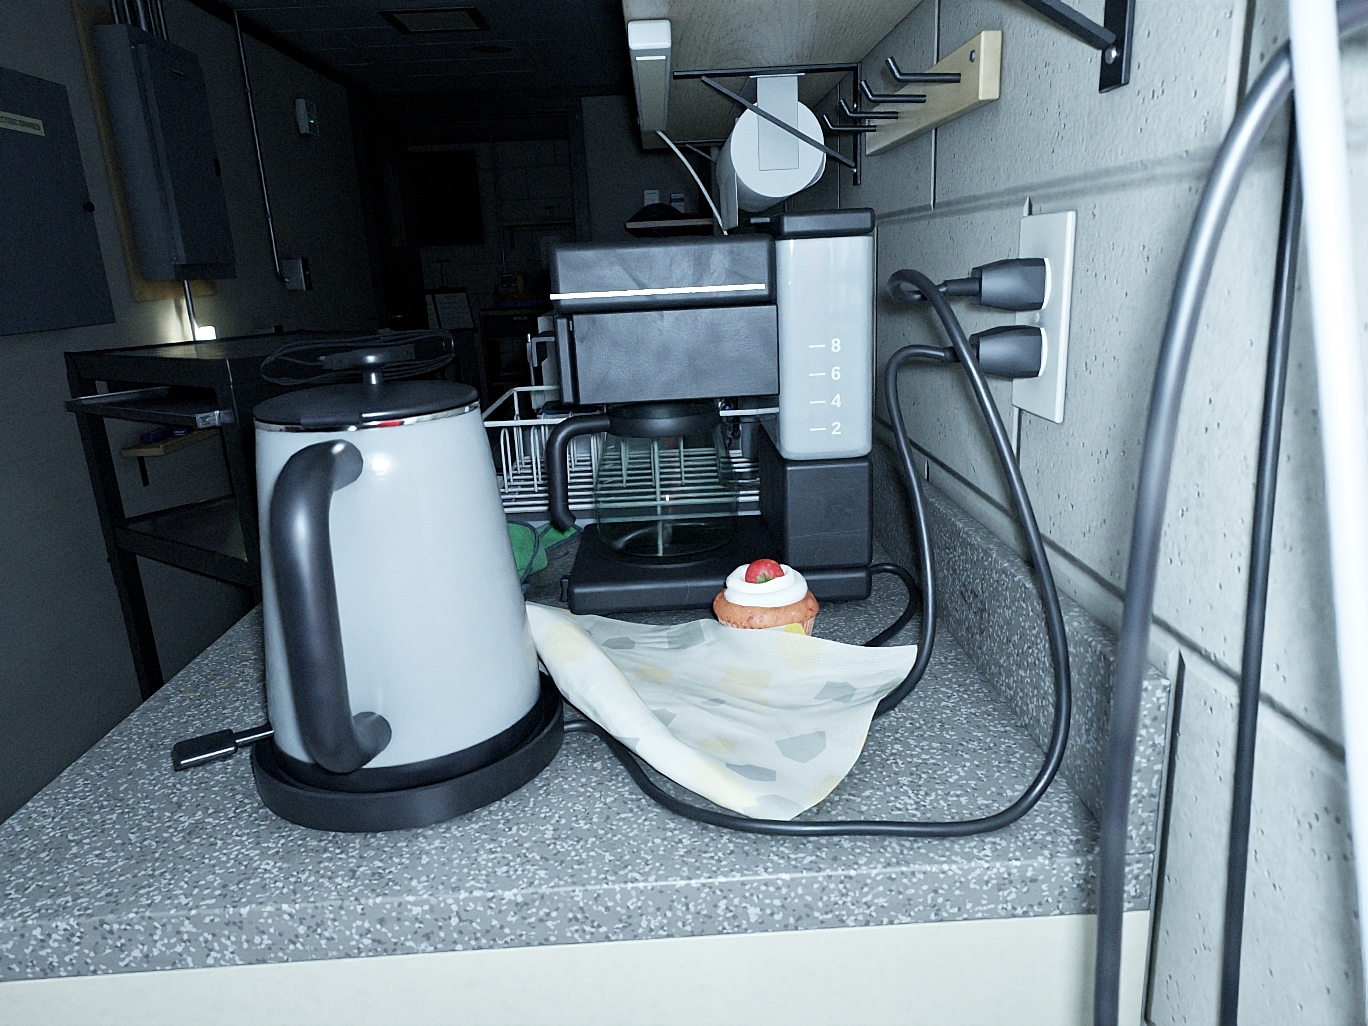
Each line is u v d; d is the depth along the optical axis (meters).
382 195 4.201
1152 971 0.462
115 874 0.471
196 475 2.699
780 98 1.015
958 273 0.700
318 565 0.411
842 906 0.450
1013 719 0.578
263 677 0.693
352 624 0.481
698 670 0.661
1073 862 0.447
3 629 1.902
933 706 0.599
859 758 0.542
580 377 0.712
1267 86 0.197
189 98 2.547
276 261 3.312
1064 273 0.506
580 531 0.996
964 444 0.707
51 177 1.972
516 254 6.468
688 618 0.765
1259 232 0.349
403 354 1.916
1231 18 0.360
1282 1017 0.362
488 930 0.448
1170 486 0.420
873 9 0.769
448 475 0.492
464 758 0.510
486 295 6.536
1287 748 0.349
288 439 0.472
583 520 1.010
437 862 0.467
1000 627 0.598
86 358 1.970
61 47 2.197
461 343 2.024
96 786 0.555
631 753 0.560
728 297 0.699
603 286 0.694
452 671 0.500
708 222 3.258
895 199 0.873
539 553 0.881
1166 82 0.406
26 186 1.893
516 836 0.485
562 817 0.499
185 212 2.488
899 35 0.830
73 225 2.035
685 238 0.690
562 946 0.452
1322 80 0.179
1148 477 0.231
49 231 1.955
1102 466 0.484
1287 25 0.329
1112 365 0.468
